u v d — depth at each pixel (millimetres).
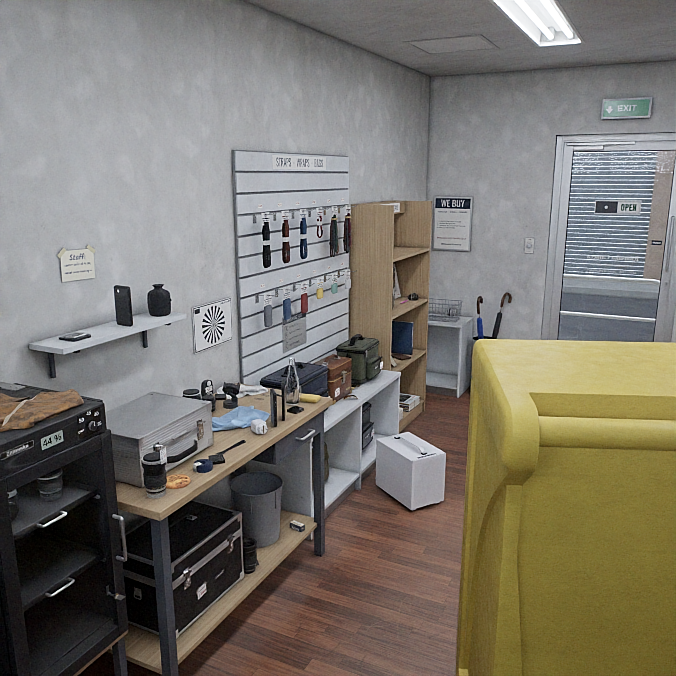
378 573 3091
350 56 4063
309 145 3725
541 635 1765
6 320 2100
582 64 4800
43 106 2138
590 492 1645
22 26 2039
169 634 2194
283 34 3362
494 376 1723
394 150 4868
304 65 3582
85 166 2317
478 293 5614
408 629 2710
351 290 4403
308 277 3829
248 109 3159
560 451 1624
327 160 3885
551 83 5009
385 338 4370
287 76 3439
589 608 1730
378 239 4237
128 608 2450
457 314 5498
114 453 2214
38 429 1710
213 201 2992
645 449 1486
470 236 5522
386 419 4411
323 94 3807
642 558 1679
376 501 3772
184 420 2363
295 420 2795
